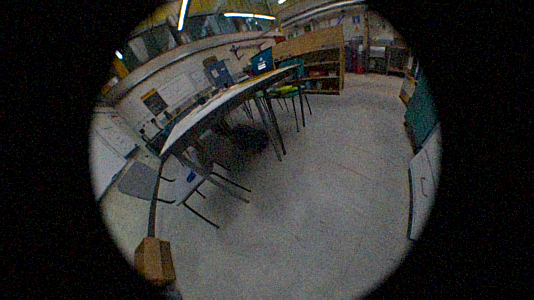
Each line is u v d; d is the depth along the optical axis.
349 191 0.550
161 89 2.111
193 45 2.223
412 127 0.425
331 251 0.366
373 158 0.603
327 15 1.589
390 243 0.227
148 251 0.375
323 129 1.054
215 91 3.073
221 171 1.177
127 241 0.353
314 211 0.566
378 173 0.516
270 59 0.669
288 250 0.454
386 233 0.275
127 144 1.269
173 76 2.241
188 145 0.352
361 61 1.868
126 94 1.341
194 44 2.228
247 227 0.634
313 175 0.747
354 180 0.580
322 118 1.196
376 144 0.660
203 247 0.579
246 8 4.061
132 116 1.669
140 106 1.786
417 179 0.259
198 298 0.264
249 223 0.653
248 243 0.548
